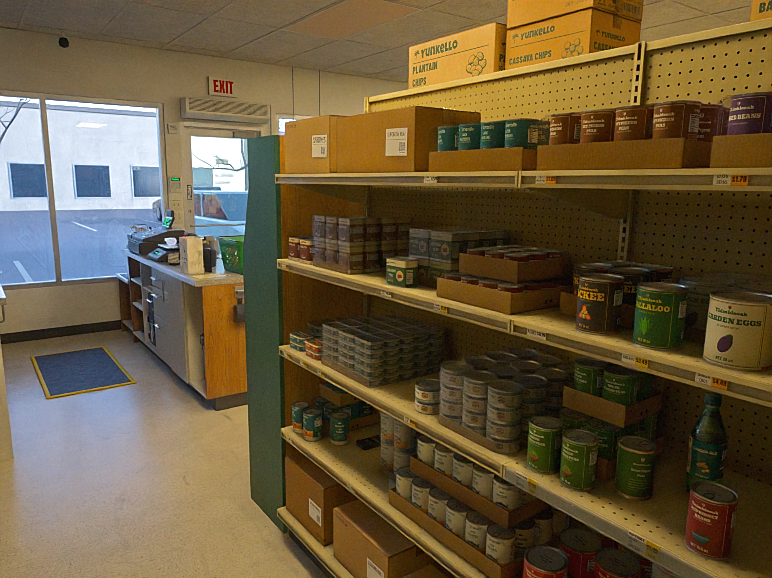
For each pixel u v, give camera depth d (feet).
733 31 4.178
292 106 22.121
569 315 4.442
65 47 16.843
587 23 5.957
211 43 18.310
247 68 20.889
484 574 5.014
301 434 7.756
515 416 4.672
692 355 3.441
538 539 5.218
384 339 6.206
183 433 11.636
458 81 6.480
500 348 6.389
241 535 8.303
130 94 18.793
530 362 5.415
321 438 7.619
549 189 4.332
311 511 7.437
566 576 4.561
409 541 6.324
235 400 12.991
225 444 11.170
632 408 4.315
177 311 13.556
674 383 4.817
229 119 20.315
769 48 4.029
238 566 7.634
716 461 3.968
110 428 11.833
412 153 5.215
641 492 4.019
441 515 5.514
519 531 5.040
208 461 10.485
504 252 4.760
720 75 4.301
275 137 7.355
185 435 11.546
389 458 6.652
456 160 4.784
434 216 7.072
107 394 13.708
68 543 8.077
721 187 3.037
